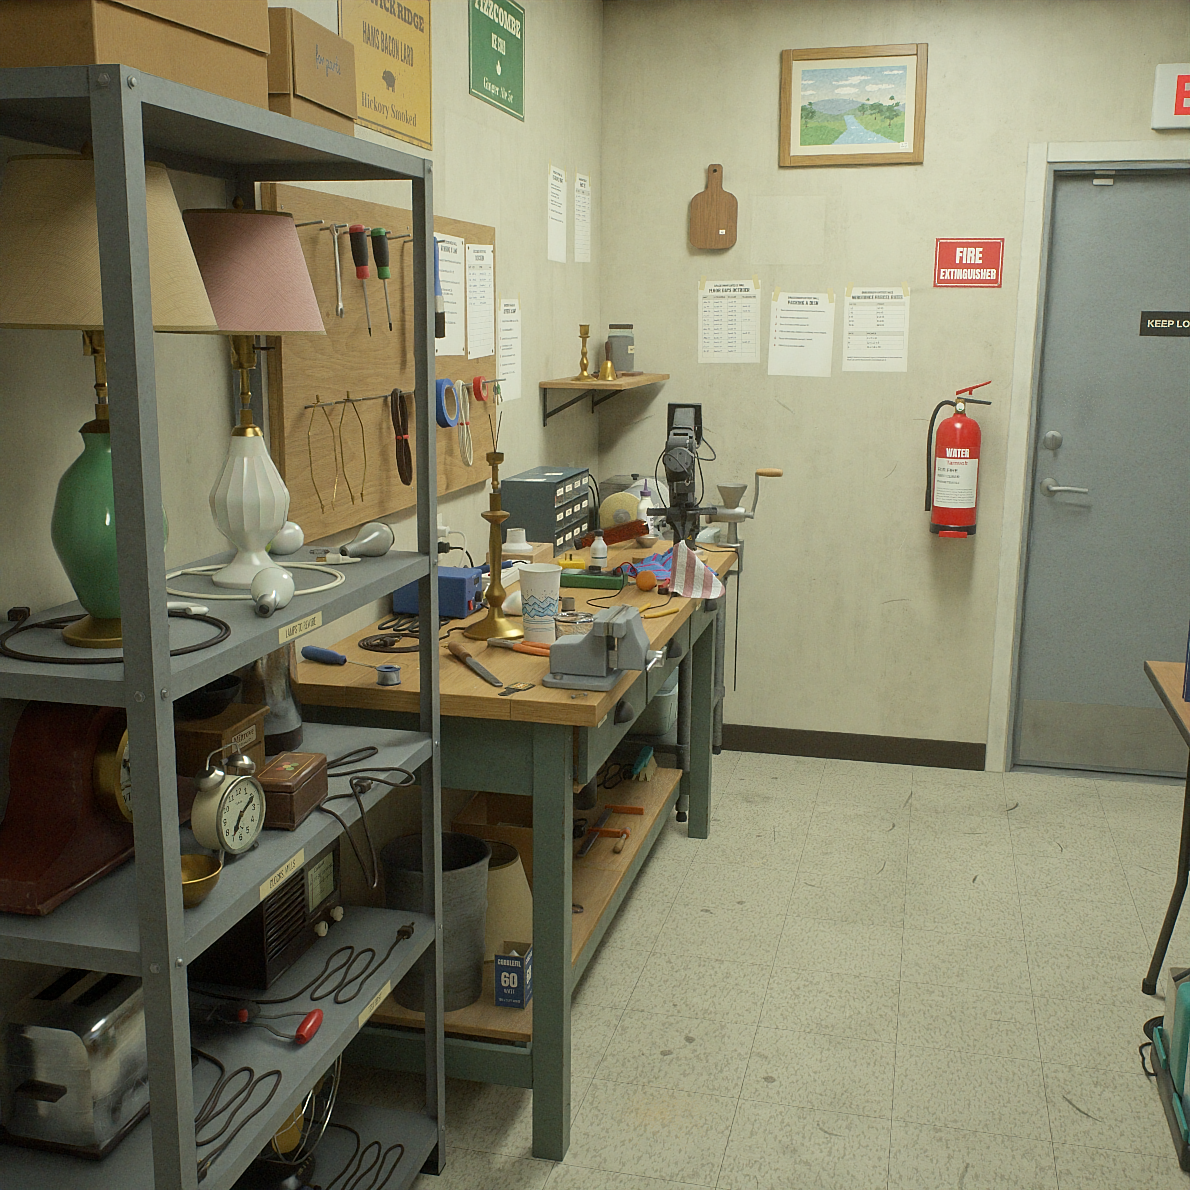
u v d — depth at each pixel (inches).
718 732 198.52
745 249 187.58
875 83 179.47
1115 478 184.97
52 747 68.92
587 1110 109.87
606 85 187.69
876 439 188.37
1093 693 190.99
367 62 112.18
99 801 69.71
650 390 194.25
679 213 188.69
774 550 194.51
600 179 189.89
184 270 63.72
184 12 62.92
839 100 180.88
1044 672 191.98
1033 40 174.52
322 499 106.02
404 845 111.38
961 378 184.30
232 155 86.29
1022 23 174.44
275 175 90.99
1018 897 151.22
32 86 55.93
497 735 98.49
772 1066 116.61
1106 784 188.33
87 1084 68.98
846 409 188.53
